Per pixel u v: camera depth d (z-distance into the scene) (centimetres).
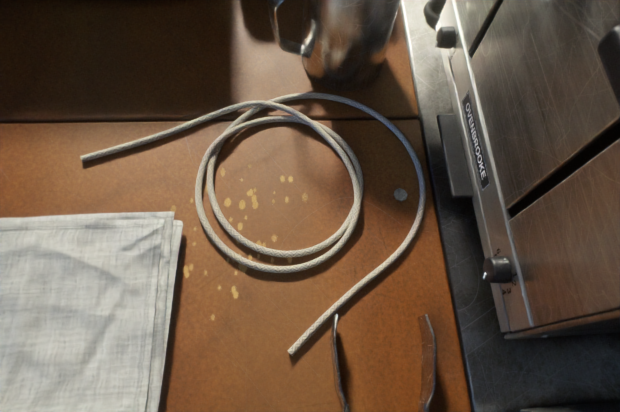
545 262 25.3
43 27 40.2
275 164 36.6
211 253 33.1
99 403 27.3
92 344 28.8
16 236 31.2
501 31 29.5
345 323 31.9
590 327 24.5
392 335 31.9
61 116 36.7
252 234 34.0
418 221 35.0
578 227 22.3
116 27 40.9
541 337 30.6
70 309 29.5
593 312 21.4
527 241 27.1
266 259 33.3
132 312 29.8
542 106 25.1
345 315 32.1
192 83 39.1
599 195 20.7
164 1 42.7
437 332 32.2
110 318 29.5
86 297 29.9
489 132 31.7
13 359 28.1
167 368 29.7
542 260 25.6
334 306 31.8
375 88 40.7
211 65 40.1
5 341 28.4
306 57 38.2
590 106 21.1
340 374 30.5
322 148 37.6
